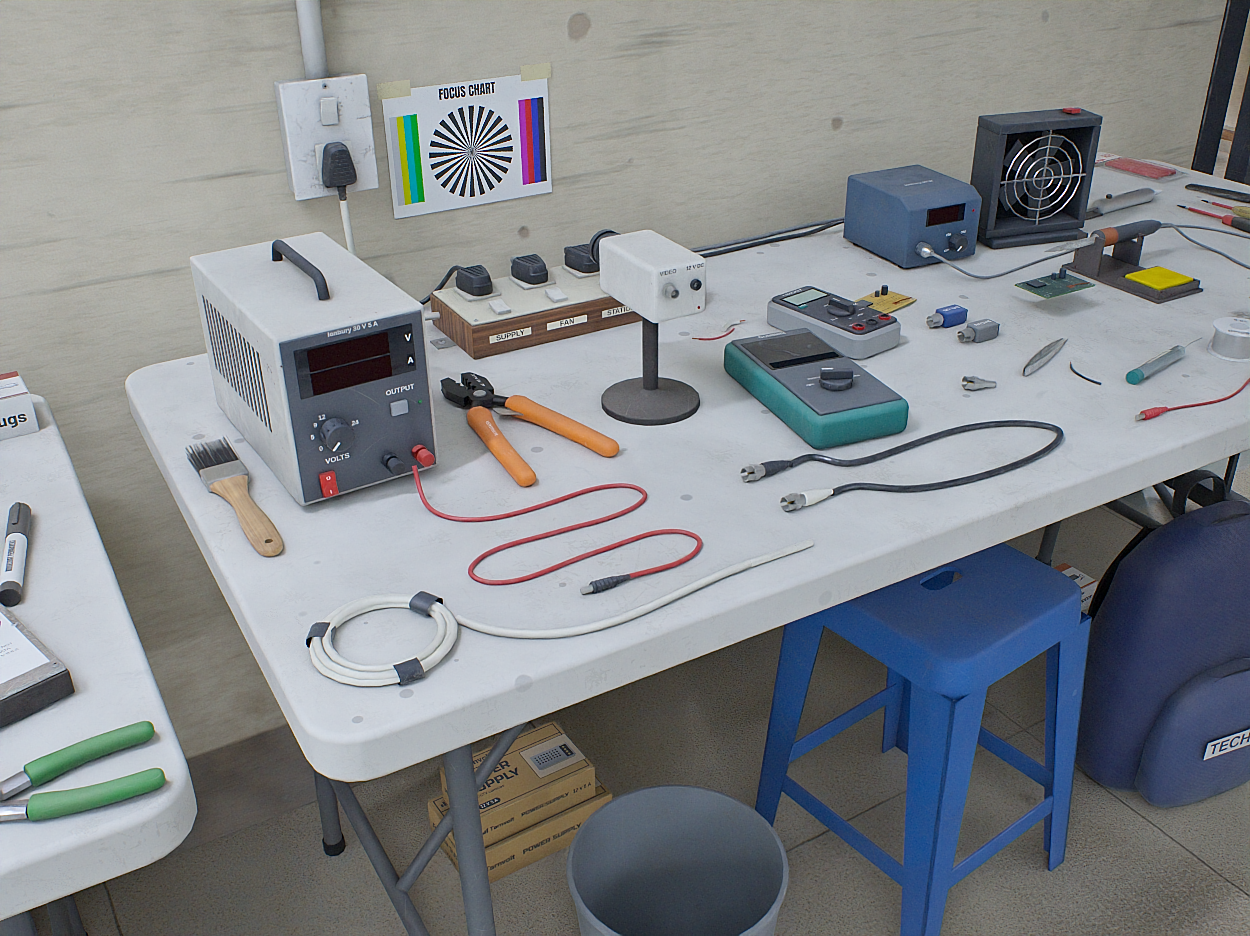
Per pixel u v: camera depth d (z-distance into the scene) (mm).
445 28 1408
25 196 1262
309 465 1044
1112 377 1287
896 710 1831
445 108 1445
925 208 1537
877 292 1479
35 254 1290
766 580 969
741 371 1261
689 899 1496
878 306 1456
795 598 976
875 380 1197
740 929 1466
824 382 1180
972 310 1452
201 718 1632
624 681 918
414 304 1043
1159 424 1193
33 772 772
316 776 1619
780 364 1230
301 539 1029
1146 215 1756
